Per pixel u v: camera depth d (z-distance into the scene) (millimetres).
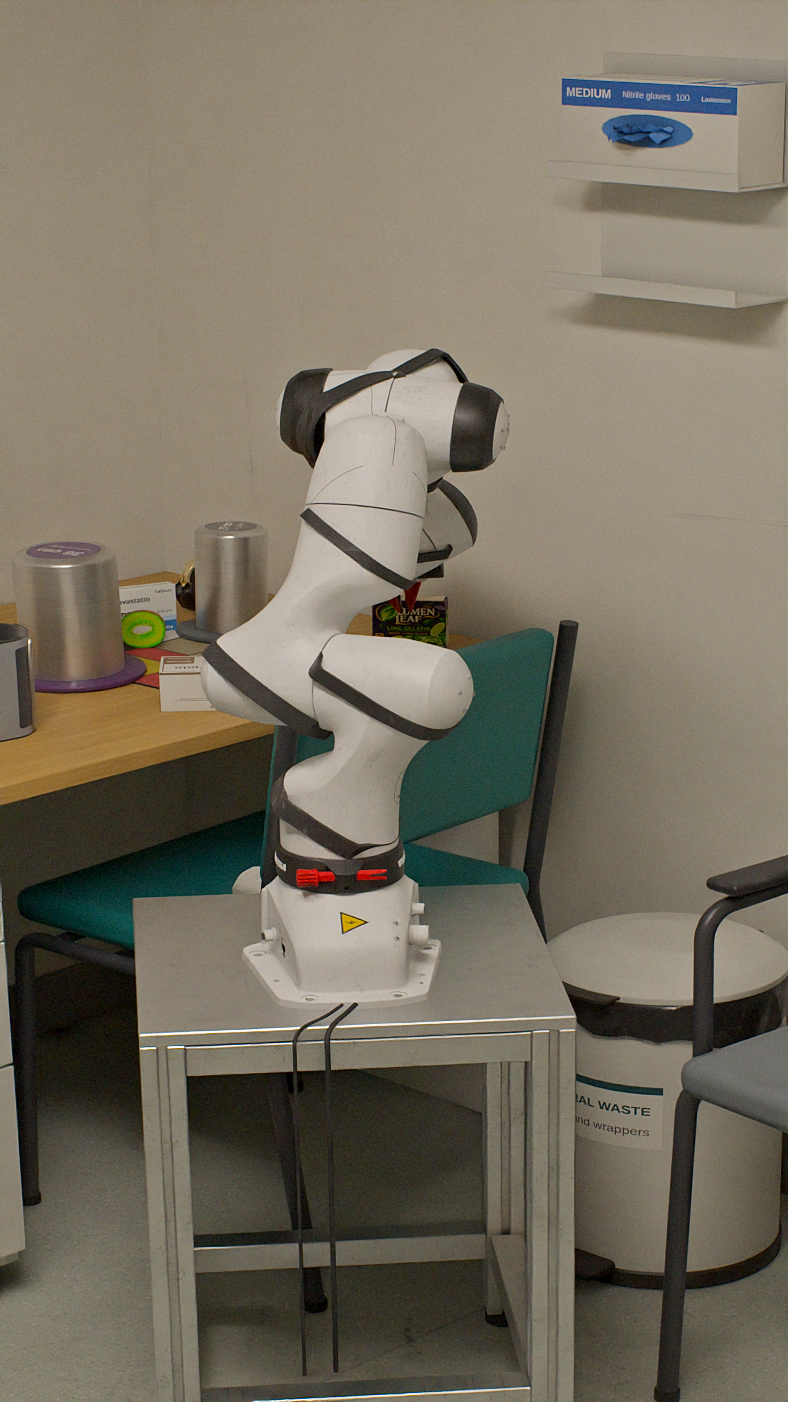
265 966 2927
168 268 3965
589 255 3469
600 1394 3188
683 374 3423
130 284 3965
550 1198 2891
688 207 3349
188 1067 2800
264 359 3888
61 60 3796
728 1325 3335
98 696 3489
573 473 3578
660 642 3558
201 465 4028
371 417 2874
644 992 3292
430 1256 3294
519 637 3414
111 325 3960
